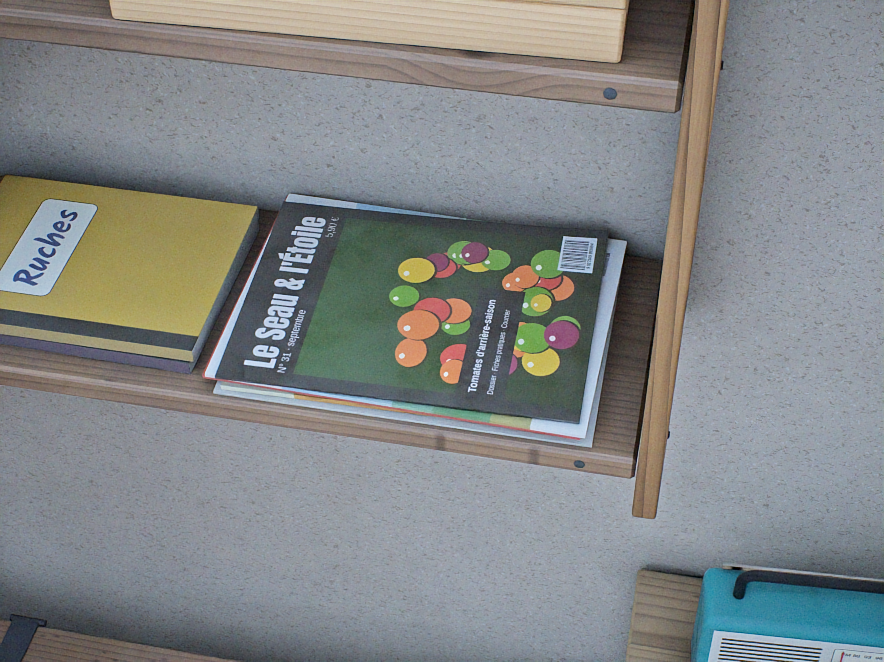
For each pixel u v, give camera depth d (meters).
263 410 1.104
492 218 1.227
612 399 1.103
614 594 1.543
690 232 0.905
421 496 1.495
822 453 1.339
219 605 1.711
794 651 1.309
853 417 1.301
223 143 1.231
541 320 1.126
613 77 0.844
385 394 1.075
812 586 1.288
